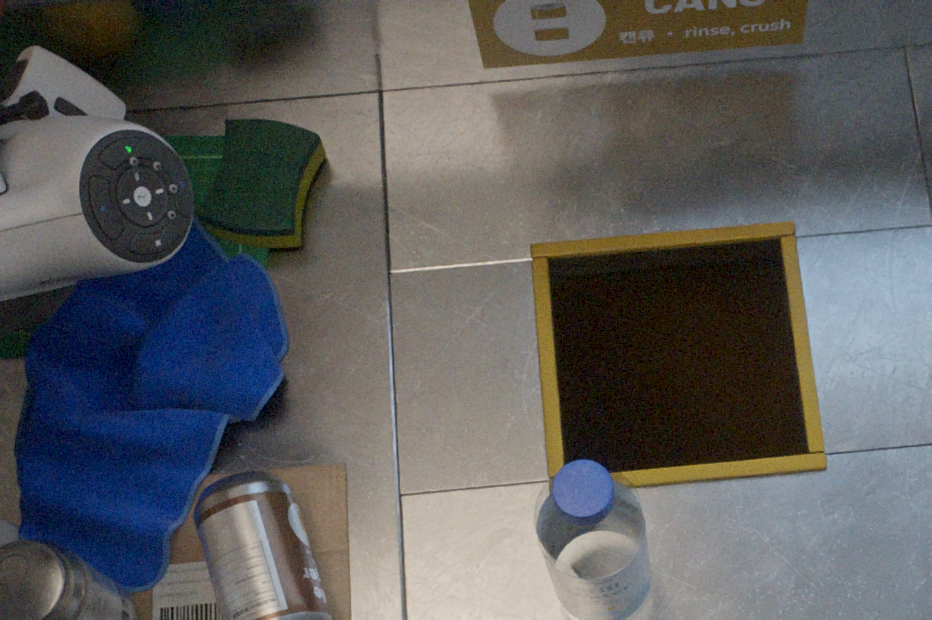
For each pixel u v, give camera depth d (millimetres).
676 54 1127
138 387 1026
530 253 1090
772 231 1096
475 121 1126
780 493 1041
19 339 1065
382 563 1022
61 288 809
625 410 1707
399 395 1059
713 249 1105
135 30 1035
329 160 1114
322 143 1098
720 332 1541
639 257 1105
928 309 1084
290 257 1090
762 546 1029
